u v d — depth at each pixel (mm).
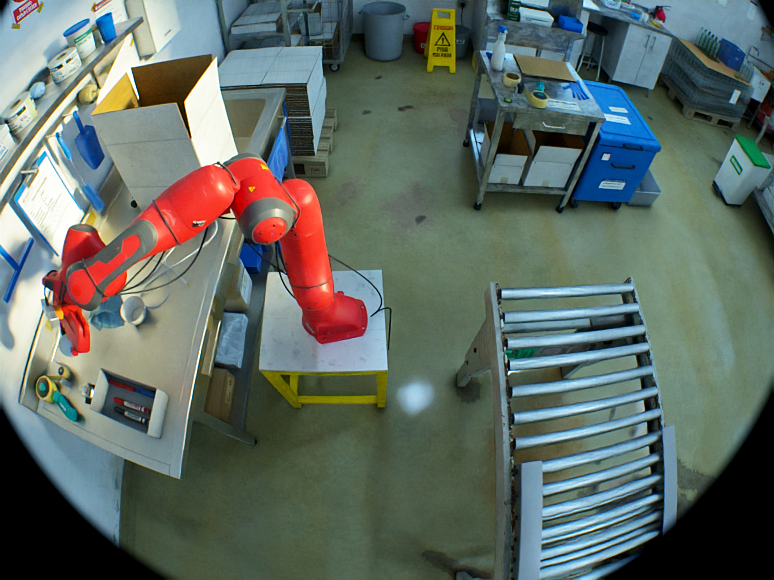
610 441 1443
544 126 1874
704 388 1522
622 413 1535
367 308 1326
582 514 1199
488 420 1597
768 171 2228
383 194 2523
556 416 948
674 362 1678
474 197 2517
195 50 2118
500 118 1909
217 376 1384
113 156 1142
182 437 833
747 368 1522
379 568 1105
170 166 1188
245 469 1406
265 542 1160
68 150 1028
